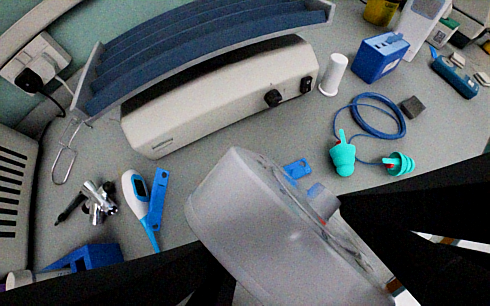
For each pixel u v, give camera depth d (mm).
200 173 197
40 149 265
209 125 193
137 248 163
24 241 145
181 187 192
